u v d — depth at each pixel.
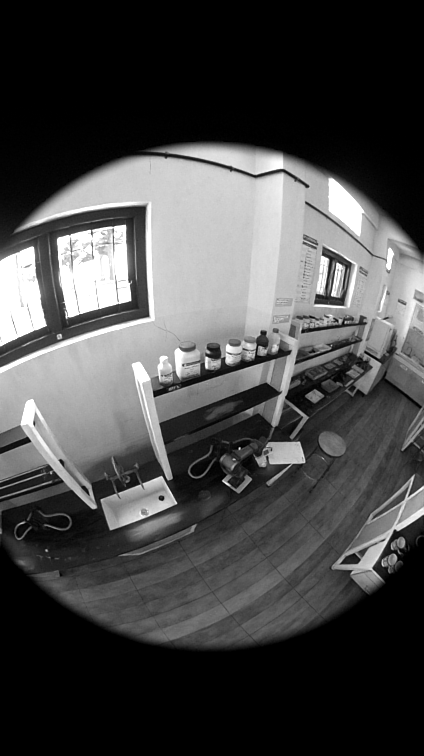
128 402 1.322
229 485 1.219
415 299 2.707
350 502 1.743
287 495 1.925
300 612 0.869
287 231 0.876
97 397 1.163
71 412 1.100
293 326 1.611
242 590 1.142
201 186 0.678
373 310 2.392
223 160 0.575
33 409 0.651
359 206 1.133
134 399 1.337
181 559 1.389
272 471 1.317
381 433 2.570
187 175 0.597
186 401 1.621
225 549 1.484
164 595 1.079
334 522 1.588
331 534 1.484
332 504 1.767
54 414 1.028
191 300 1.146
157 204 0.668
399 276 2.841
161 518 1.033
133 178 0.499
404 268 2.586
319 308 1.888
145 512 1.268
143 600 1.007
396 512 0.970
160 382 0.934
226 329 1.421
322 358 2.582
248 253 1.117
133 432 1.496
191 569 1.315
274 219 0.839
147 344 1.165
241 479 1.199
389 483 1.821
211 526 1.676
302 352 2.007
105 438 1.372
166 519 1.031
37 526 0.783
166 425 1.186
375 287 2.170
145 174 0.508
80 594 0.888
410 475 1.825
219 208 0.822
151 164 0.472
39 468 0.824
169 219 0.758
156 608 0.960
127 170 0.448
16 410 0.837
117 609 0.874
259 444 1.119
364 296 2.417
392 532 0.774
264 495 1.944
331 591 0.970
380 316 3.515
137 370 0.850
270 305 1.201
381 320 2.569
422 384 2.882
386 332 2.497
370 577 0.632
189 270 1.016
